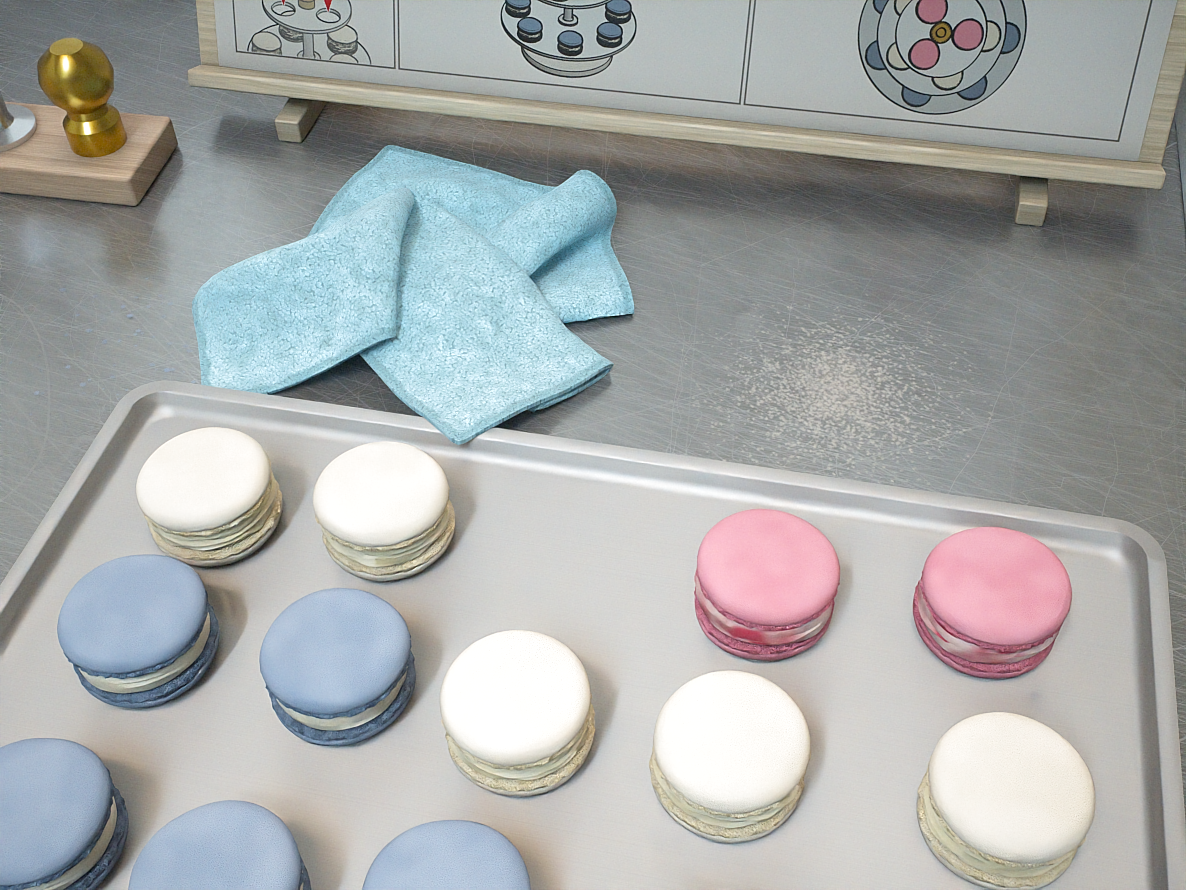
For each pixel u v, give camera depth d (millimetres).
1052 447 514
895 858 403
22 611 471
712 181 631
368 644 423
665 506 497
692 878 401
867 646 454
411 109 640
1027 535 447
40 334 572
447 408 518
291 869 376
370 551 461
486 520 494
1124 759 423
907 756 426
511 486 505
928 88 599
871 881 399
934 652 443
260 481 473
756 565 440
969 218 608
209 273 596
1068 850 376
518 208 613
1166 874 388
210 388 530
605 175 636
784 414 529
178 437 486
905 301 572
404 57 644
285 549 488
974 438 518
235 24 654
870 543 483
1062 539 478
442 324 540
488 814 416
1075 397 532
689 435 523
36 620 470
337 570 481
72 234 616
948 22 586
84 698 448
